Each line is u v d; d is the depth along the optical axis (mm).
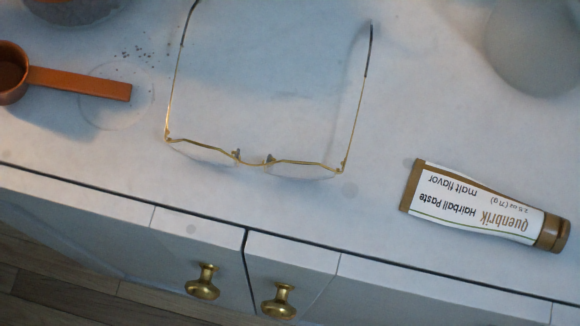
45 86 458
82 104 477
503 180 470
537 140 482
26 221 629
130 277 1055
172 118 476
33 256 1209
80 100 478
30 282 1193
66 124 471
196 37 498
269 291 657
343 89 488
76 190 457
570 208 465
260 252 448
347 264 448
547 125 486
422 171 467
